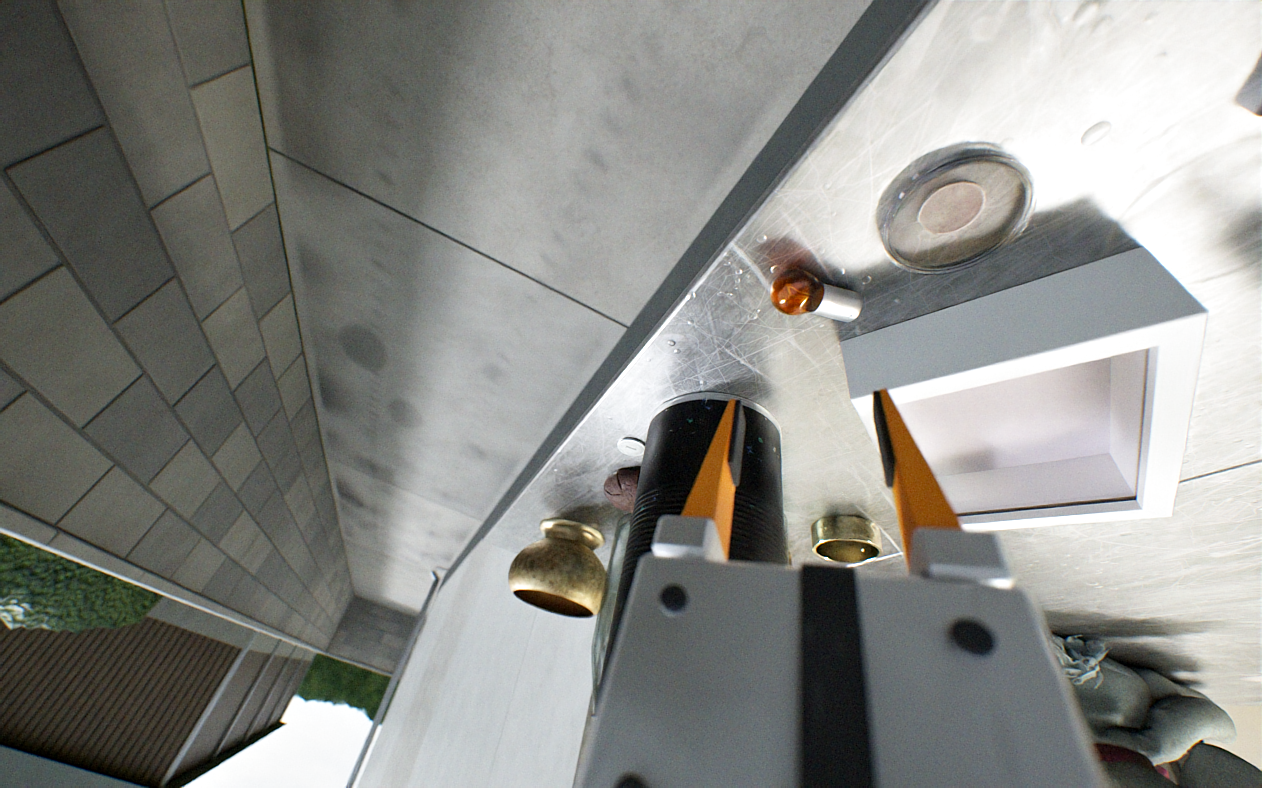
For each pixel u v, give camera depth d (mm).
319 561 4556
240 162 1251
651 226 1242
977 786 57
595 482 450
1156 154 150
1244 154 143
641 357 296
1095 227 172
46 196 819
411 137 1201
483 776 926
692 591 95
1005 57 141
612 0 873
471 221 1370
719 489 129
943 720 64
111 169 915
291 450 2584
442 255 1503
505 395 2060
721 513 130
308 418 2624
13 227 788
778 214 202
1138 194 160
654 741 75
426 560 4977
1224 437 231
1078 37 133
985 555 85
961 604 75
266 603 3387
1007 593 73
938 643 72
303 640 5588
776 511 266
